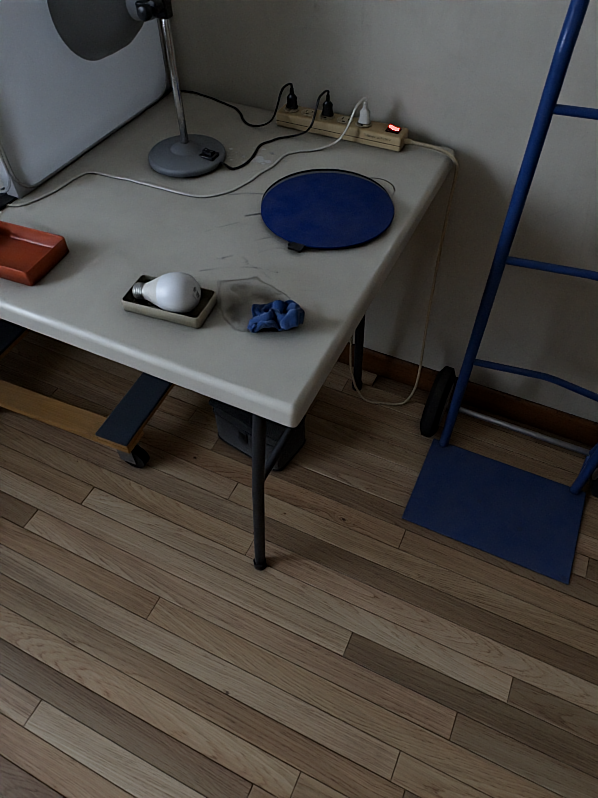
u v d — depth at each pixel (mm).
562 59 842
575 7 810
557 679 1234
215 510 1497
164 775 1129
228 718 1192
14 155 1036
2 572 1395
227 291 909
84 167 1152
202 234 1005
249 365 808
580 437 1610
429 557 1413
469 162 1218
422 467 1567
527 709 1198
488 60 1068
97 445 1630
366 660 1262
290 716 1194
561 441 1494
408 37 1099
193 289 835
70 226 1024
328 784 1118
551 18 982
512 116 1118
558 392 1548
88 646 1284
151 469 1578
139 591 1363
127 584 1374
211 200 1073
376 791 1110
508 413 1665
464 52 1076
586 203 1173
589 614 1322
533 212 1234
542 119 909
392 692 1221
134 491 1535
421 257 1435
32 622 1320
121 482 1553
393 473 1565
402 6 1067
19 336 1709
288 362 811
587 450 1476
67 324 865
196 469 1577
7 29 937
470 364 1344
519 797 1102
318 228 998
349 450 1613
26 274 899
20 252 972
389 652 1273
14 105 999
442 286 1469
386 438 1638
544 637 1290
